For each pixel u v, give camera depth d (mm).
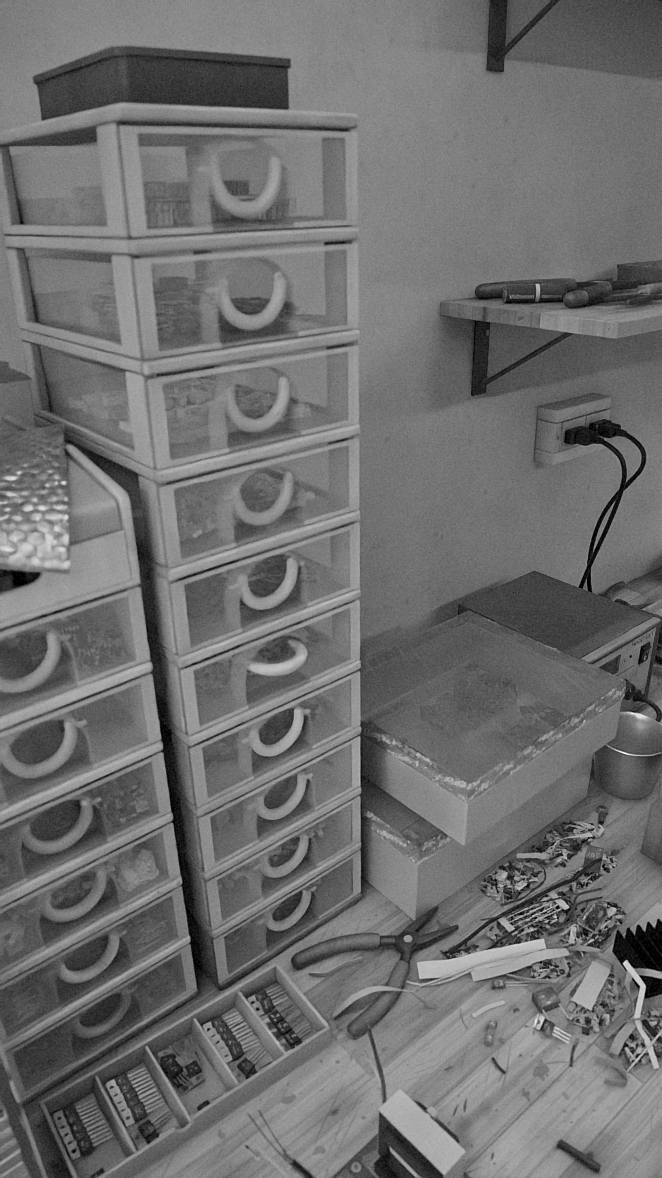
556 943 703
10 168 521
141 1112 568
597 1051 611
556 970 672
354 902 747
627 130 977
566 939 703
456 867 744
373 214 780
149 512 494
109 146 405
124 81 419
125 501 473
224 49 634
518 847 809
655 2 933
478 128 827
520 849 807
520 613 988
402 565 977
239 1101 576
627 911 732
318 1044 611
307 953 686
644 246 1076
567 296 795
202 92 444
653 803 770
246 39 643
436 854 713
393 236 804
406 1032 631
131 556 488
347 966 688
